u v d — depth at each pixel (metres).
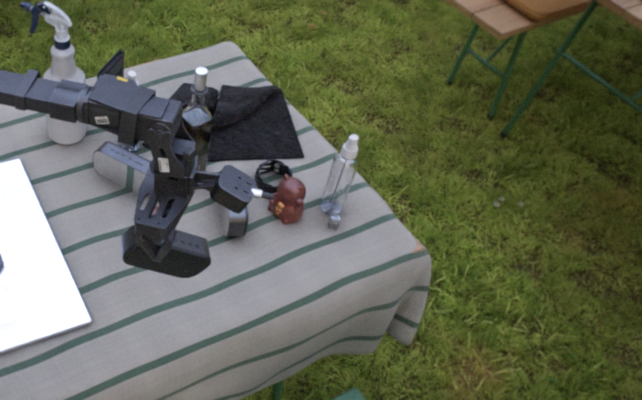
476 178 2.568
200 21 3.122
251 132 1.525
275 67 2.931
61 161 1.447
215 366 1.220
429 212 2.424
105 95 0.872
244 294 1.244
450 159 2.623
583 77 2.999
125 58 2.952
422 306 1.422
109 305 1.220
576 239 2.384
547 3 2.451
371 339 1.405
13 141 1.480
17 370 1.129
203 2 3.257
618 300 2.227
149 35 3.063
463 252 2.303
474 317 2.147
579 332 2.114
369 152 2.626
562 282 2.255
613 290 2.253
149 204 0.914
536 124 2.743
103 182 1.413
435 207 2.447
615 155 2.673
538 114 2.827
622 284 2.271
